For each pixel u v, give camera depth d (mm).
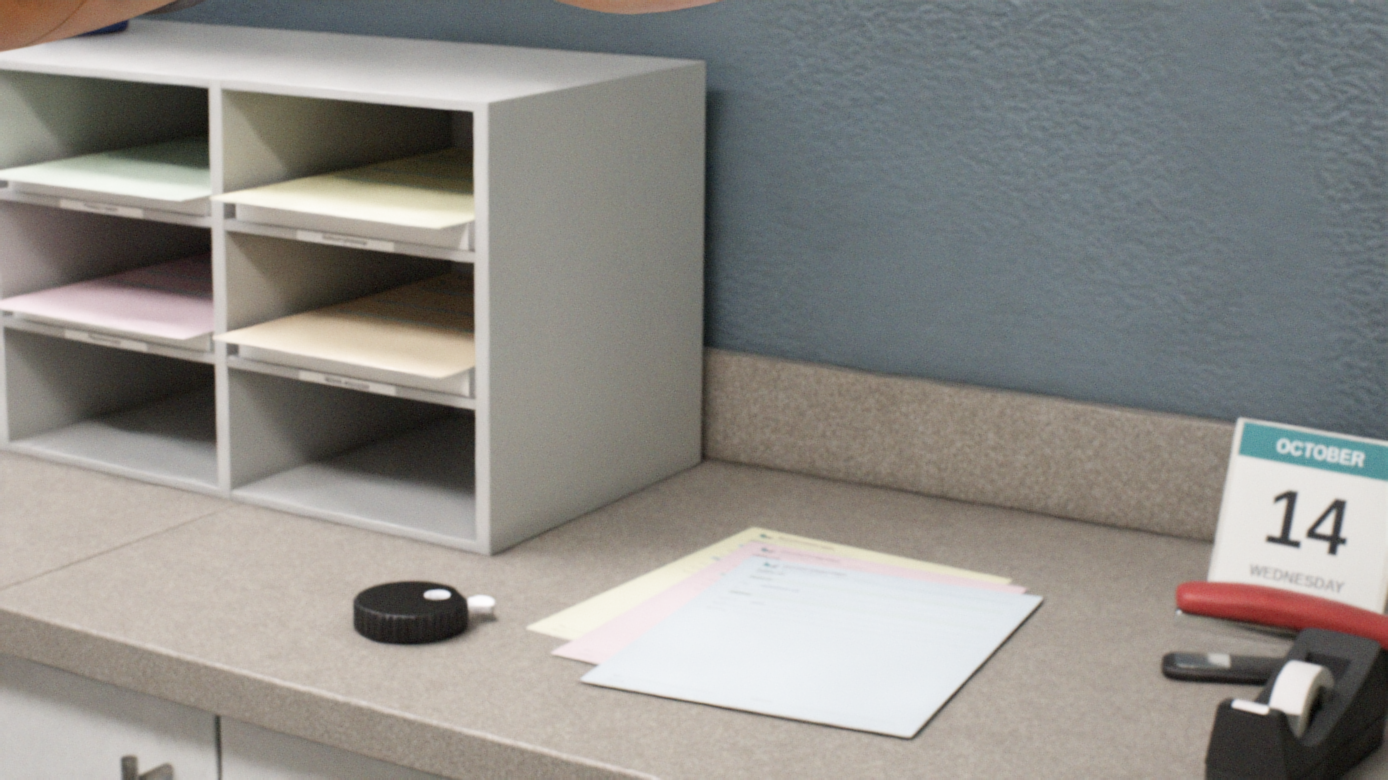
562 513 1891
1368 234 1756
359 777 1583
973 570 1778
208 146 2164
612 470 1945
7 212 2059
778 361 2024
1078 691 1538
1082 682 1554
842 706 1509
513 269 1805
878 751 1447
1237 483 1720
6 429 2082
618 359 1936
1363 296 1764
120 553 1816
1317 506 1681
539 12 2127
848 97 1976
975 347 1944
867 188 1977
